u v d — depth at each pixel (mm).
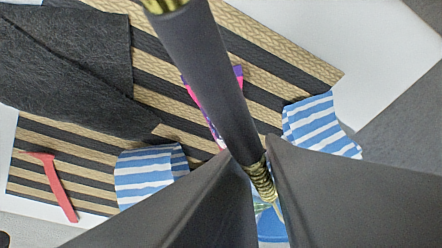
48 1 229
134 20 246
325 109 320
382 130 735
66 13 229
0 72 258
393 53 296
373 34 279
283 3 251
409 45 290
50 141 333
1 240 113
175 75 286
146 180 300
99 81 274
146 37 257
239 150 59
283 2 251
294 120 307
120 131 311
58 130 322
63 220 457
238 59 280
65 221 459
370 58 298
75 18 232
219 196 54
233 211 61
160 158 305
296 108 307
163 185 299
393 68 309
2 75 260
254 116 333
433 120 627
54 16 229
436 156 596
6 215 504
